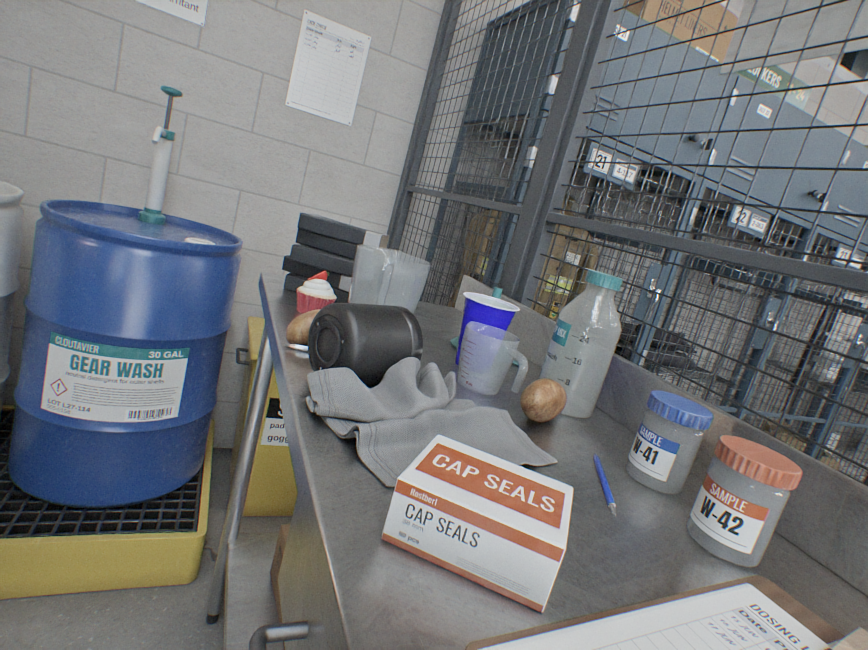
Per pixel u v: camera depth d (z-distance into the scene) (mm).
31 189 1561
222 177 1750
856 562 474
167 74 1609
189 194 1726
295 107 1773
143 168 1655
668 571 415
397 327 610
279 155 1800
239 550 1192
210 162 1724
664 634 334
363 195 1953
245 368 1770
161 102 1623
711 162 1811
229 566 1137
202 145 1700
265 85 1721
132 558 1275
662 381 704
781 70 2569
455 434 544
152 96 1610
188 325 1312
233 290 1461
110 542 1243
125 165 1634
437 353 864
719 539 454
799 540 518
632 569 404
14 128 1507
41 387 1237
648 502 529
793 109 1894
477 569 339
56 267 1180
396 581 323
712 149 1802
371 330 578
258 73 1703
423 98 1893
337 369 548
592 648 306
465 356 716
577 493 506
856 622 420
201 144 1698
